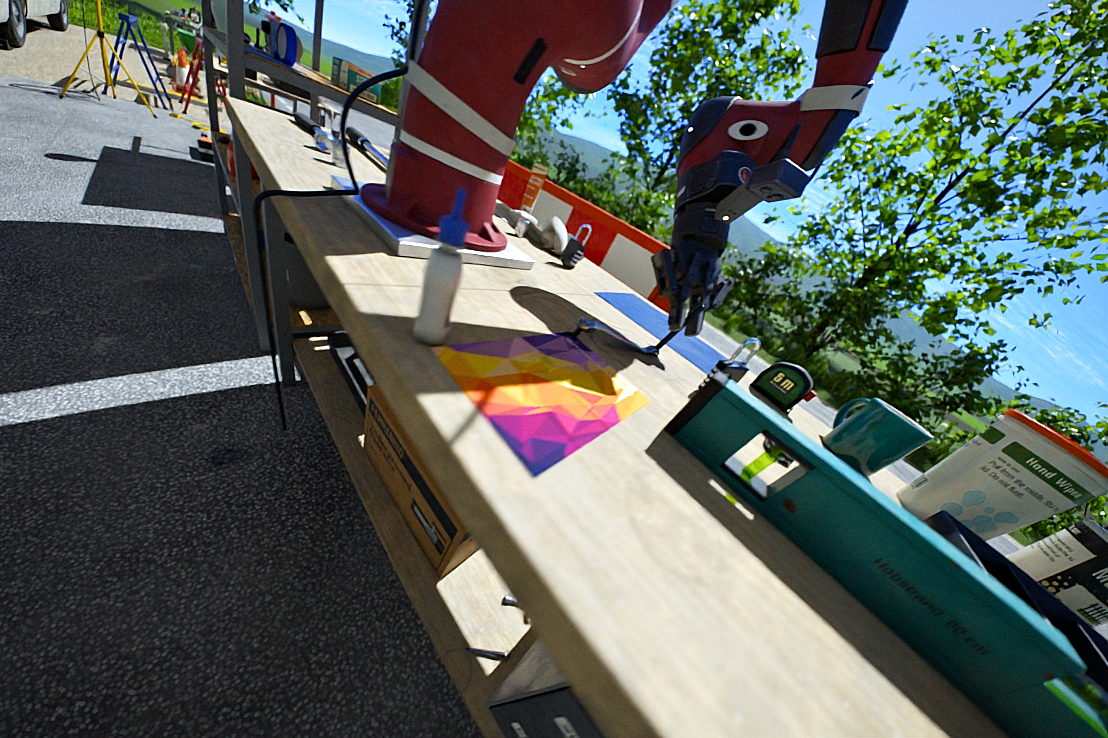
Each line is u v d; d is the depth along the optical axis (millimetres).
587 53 327
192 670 501
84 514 578
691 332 392
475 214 385
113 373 817
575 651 121
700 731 104
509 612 658
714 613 146
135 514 624
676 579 152
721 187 349
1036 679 142
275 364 423
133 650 480
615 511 171
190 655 514
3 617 411
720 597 155
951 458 361
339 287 234
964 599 161
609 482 187
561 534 146
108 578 530
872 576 190
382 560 787
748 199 331
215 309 1171
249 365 1052
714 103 375
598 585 133
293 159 422
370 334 206
